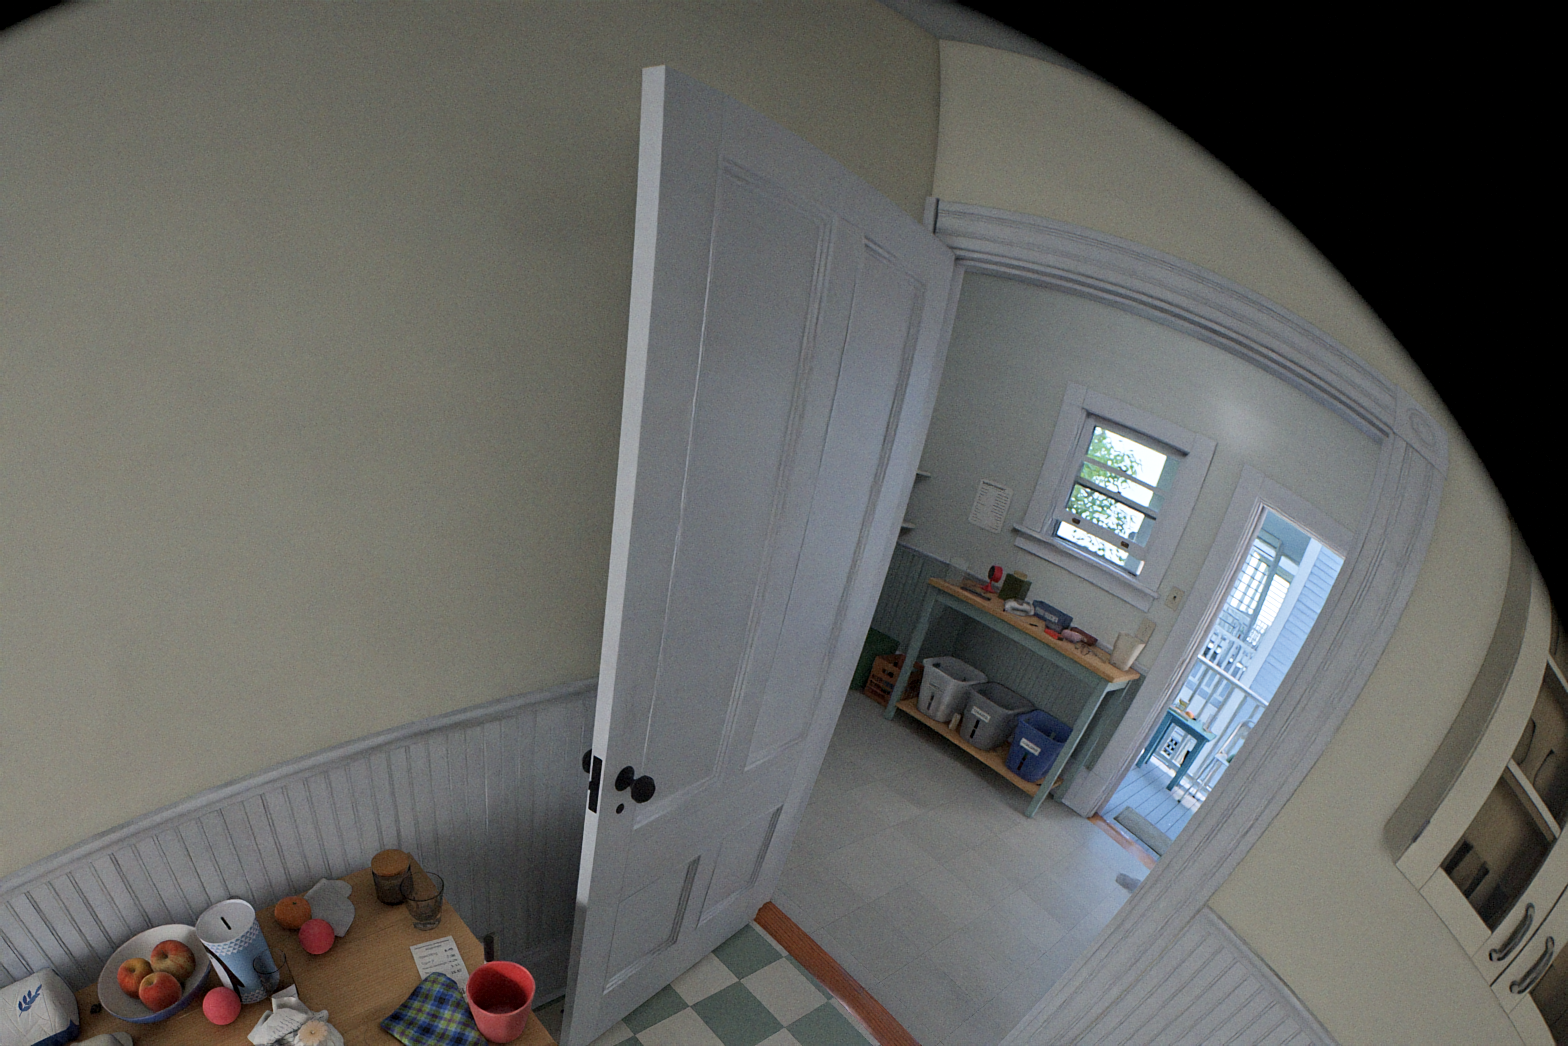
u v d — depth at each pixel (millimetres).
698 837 1519
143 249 364
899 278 604
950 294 684
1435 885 352
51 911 970
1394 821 462
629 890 1460
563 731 1292
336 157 352
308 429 646
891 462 964
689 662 1058
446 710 1121
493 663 1091
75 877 955
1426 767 384
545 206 485
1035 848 2650
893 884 2410
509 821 1413
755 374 660
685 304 515
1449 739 308
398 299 546
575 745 1338
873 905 2328
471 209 466
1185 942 967
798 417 756
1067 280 466
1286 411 792
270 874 1183
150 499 618
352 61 228
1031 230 419
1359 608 384
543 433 787
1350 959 640
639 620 891
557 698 1207
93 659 735
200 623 784
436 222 470
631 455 671
